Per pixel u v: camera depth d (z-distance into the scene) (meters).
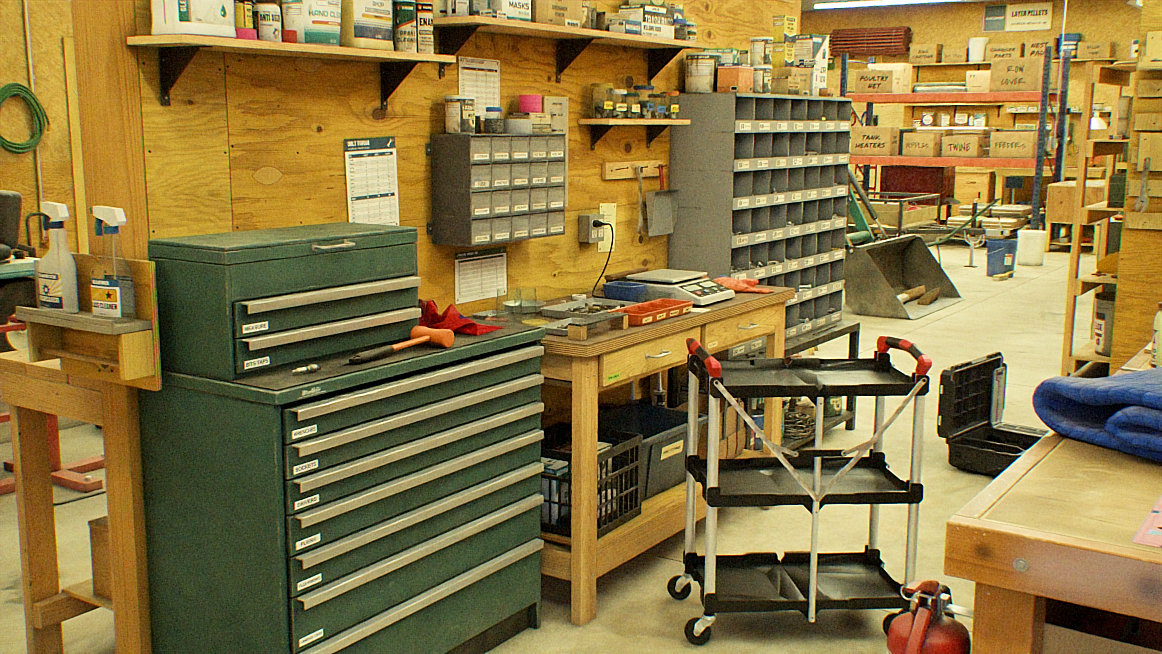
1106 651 1.937
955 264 13.259
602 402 4.805
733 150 4.877
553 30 3.891
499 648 3.553
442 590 3.213
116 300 2.768
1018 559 1.788
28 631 3.440
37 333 2.975
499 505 3.434
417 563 3.154
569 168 4.440
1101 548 1.729
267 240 2.870
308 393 2.759
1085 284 7.322
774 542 4.459
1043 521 1.845
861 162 15.649
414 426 3.087
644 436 4.603
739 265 5.137
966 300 10.573
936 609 1.948
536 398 3.534
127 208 2.896
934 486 5.161
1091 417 2.362
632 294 4.226
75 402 3.120
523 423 3.491
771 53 5.112
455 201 3.755
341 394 2.865
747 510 4.824
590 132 4.533
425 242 3.808
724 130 4.887
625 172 4.731
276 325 2.865
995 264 12.125
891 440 5.902
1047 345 8.451
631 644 3.584
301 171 3.343
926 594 1.950
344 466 2.866
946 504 4.919
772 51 5.564
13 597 3.932
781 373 3.734
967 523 1.831
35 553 3.406
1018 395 6.896
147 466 2.991
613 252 4.757
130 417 2.963
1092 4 17.598
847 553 3.946
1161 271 5.568
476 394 3.252
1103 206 7.262
